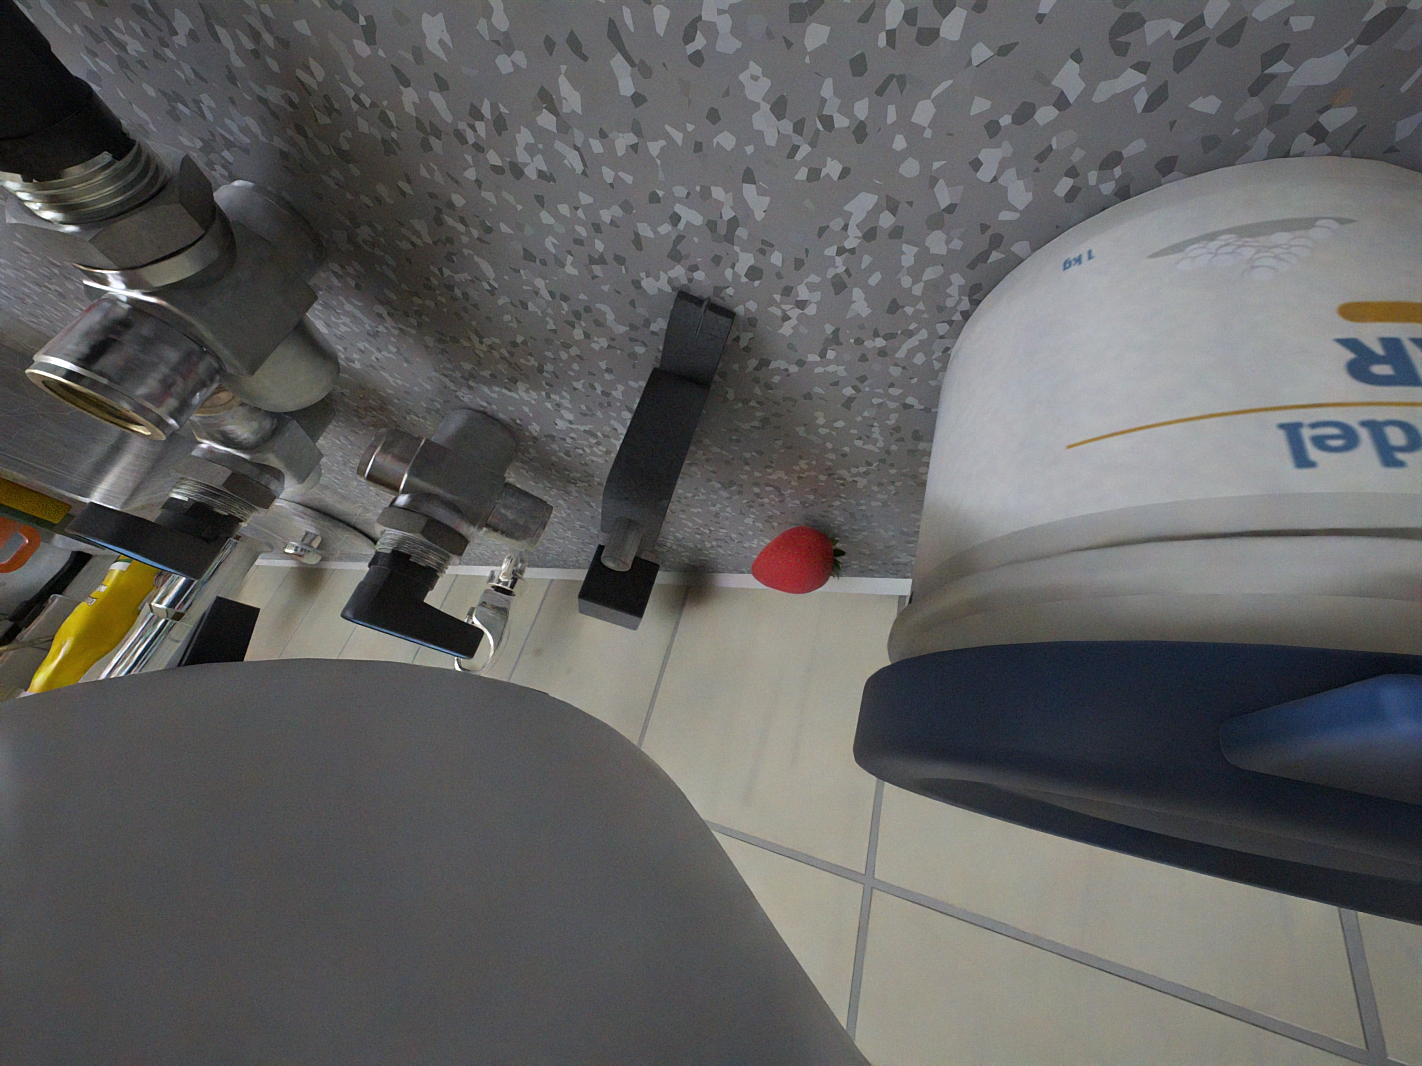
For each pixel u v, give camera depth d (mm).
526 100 77
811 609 206
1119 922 124
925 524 78
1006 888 137
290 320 108
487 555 309
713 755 196
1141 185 67
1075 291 65
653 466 94
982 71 61
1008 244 78
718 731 200
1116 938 123
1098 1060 115
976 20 58
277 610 478
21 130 70
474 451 157
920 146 70
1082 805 68
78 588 1052
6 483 525
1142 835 81
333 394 177
